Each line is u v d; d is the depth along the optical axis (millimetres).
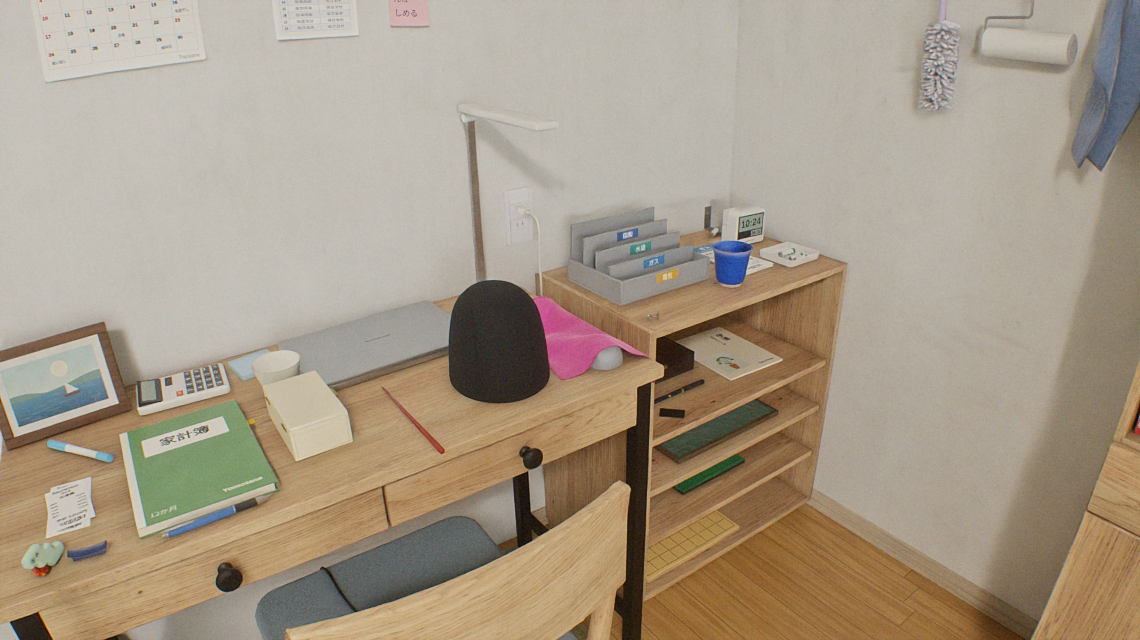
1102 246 1170
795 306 1788
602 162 1629
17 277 1019
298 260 1294
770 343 1836
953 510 1572
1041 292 1289
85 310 1099
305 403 1008
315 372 1093
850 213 1617
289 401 1013
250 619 1477
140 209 1103
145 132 1069
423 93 1327
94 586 753
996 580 1510
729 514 1861
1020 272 1316
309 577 1152
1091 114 1068
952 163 1378
